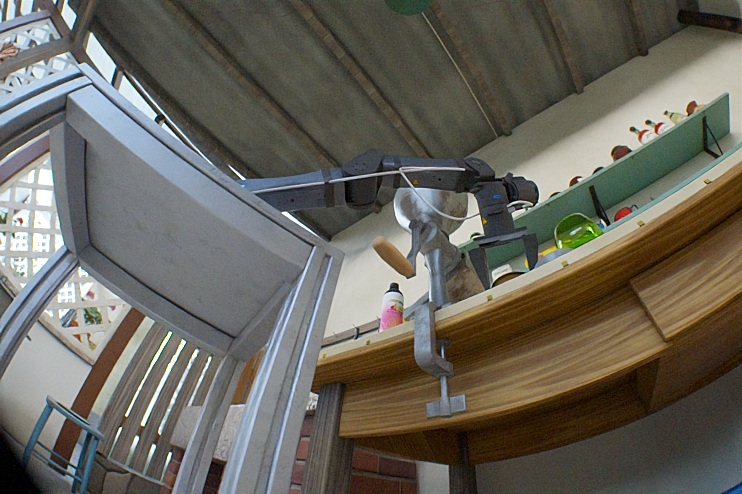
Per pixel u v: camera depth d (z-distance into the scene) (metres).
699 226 0.297
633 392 0.600
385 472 0.741
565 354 0.349
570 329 0.371
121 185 0.272
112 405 0.905
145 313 0.376
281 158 2.460
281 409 0.179
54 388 0.703
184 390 1.332
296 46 1.857
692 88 1.289
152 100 2.028
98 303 1.232
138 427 0.960
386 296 0.674
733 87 1.052
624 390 0.622
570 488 0.560
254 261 0.278
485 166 0.587
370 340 0.477
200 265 0.345
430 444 0.678
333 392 0.531
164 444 1.023
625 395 0.610
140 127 0.227
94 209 0.297
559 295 0.367
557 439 0.639
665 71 1.556
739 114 0.947
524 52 1.953
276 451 0.150
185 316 0.412
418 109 2.231
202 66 1.849
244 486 0.118
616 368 0.290
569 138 1.781
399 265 0.437
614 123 1.585
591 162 1.501
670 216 0.294
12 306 0.173
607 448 0.588
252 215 0.277
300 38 1.822
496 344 0.430
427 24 1.813
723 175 0.265
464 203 0.717
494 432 0.765
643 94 1.570
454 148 2.466
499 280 0.478
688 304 0.264
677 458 0.429
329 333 1.855
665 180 1.090
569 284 0.354
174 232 0.312
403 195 0.711
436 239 0.590
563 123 1.943
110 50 1.506
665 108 1.359
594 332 0.344
